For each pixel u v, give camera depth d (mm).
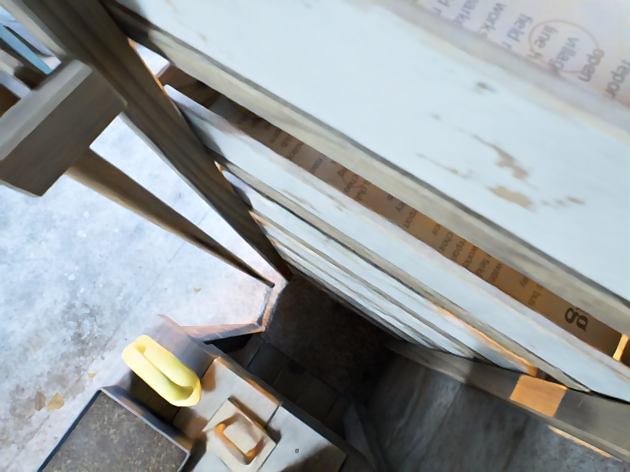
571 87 103
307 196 343
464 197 175
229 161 409
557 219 147
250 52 175
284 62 165
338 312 1500
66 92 191
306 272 1107
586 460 375
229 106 412
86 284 1529
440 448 658
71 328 1481
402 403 996
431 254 293
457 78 114
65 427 1384
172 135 337
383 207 380
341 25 124
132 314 1496
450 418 690
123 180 299
